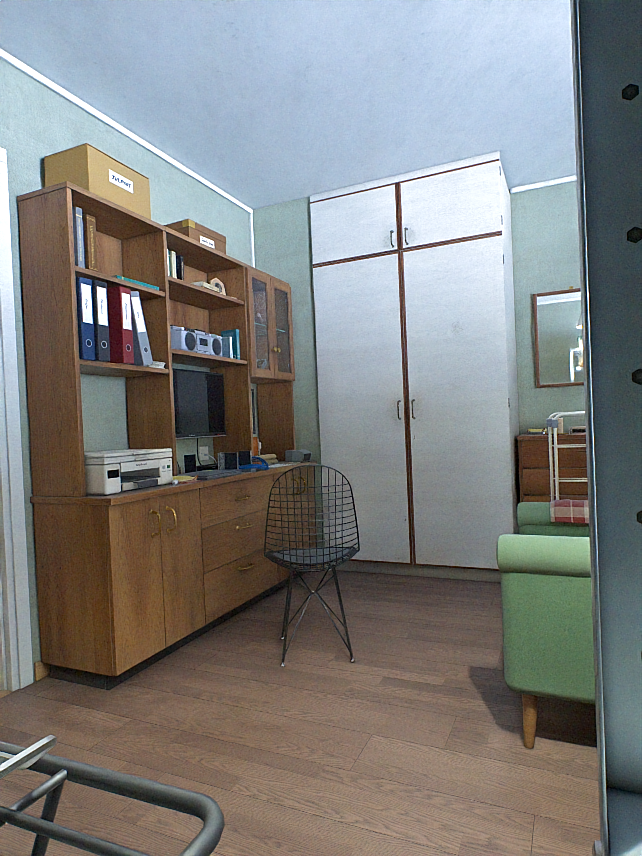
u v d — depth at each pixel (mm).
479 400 3214
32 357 2180
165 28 2073
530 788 1441
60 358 2116
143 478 2287
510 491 3158
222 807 1419
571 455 3163
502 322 3147
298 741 1701
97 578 2071
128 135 2753
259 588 2985
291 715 1855
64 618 2151
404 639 2460
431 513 3352
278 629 2647
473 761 1564
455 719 1788
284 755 1631
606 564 200
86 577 2095
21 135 2227
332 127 2814
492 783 1467
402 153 3118
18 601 2135
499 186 3131
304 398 3708
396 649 2356
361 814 1372
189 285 2738
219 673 2198
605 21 195
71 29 2057
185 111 2617
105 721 1868
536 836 1275
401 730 1737
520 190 3629
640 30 191
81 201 2208
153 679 2170
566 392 3568
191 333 2764
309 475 3596
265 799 1442
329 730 1754
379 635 2519
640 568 196
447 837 1284
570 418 3562
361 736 1713
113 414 2625
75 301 2095
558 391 3587
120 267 2664
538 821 1322
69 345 2094
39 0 1914
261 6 1985
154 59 2243
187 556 2442
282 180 3395
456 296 3250
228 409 3266
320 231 3599
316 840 1292
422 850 1248
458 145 3054
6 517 2113
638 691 197
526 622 1562
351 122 2775
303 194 3614
